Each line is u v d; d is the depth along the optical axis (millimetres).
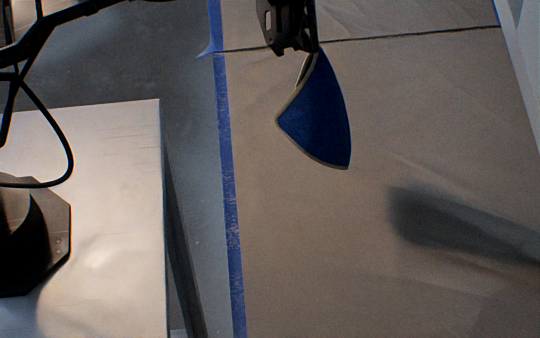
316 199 1574
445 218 1543
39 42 1191
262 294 1483
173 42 3023
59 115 1672
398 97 1682
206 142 2803
